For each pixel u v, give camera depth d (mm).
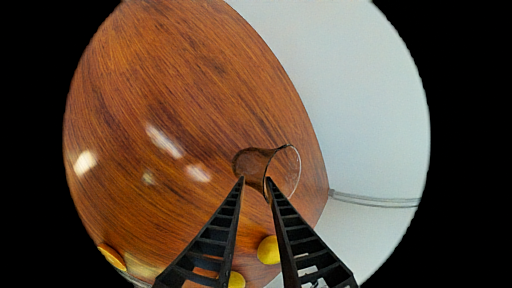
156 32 87
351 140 254
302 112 292
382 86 98
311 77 221
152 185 105
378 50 56
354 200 381
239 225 178
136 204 86
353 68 133
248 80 188
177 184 125
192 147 138
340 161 343
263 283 253
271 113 219
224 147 164
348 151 287
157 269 64
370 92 133
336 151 328
